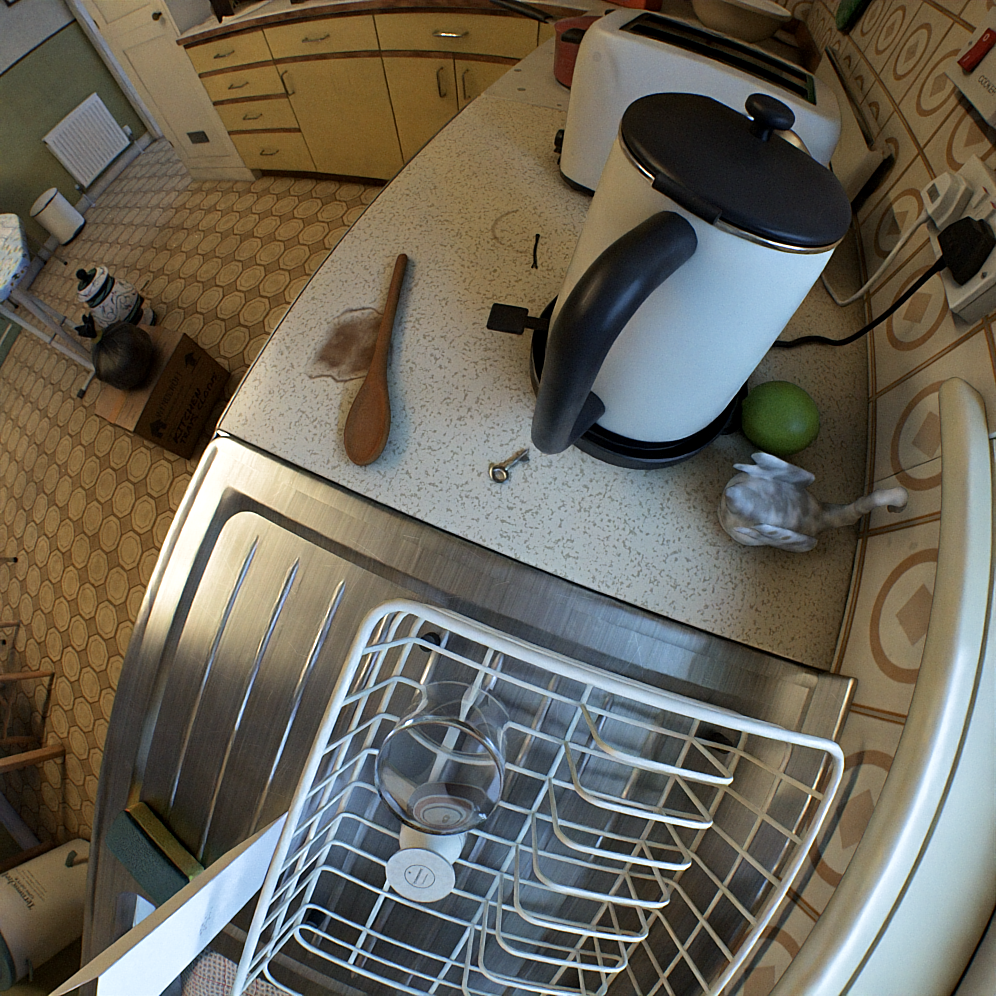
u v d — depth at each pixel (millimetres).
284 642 299
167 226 1621
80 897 610
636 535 314
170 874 207
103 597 1141
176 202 1677
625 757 191
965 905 96
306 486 323
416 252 384
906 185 292
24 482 1254
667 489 323
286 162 1482
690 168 128
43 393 1375
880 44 303
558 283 373
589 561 309
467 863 235
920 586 216
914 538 238
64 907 533
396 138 1255
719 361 204
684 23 247
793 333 365
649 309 189
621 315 138
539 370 326
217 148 1461
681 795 268
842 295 383
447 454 330
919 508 240
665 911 233
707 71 220
